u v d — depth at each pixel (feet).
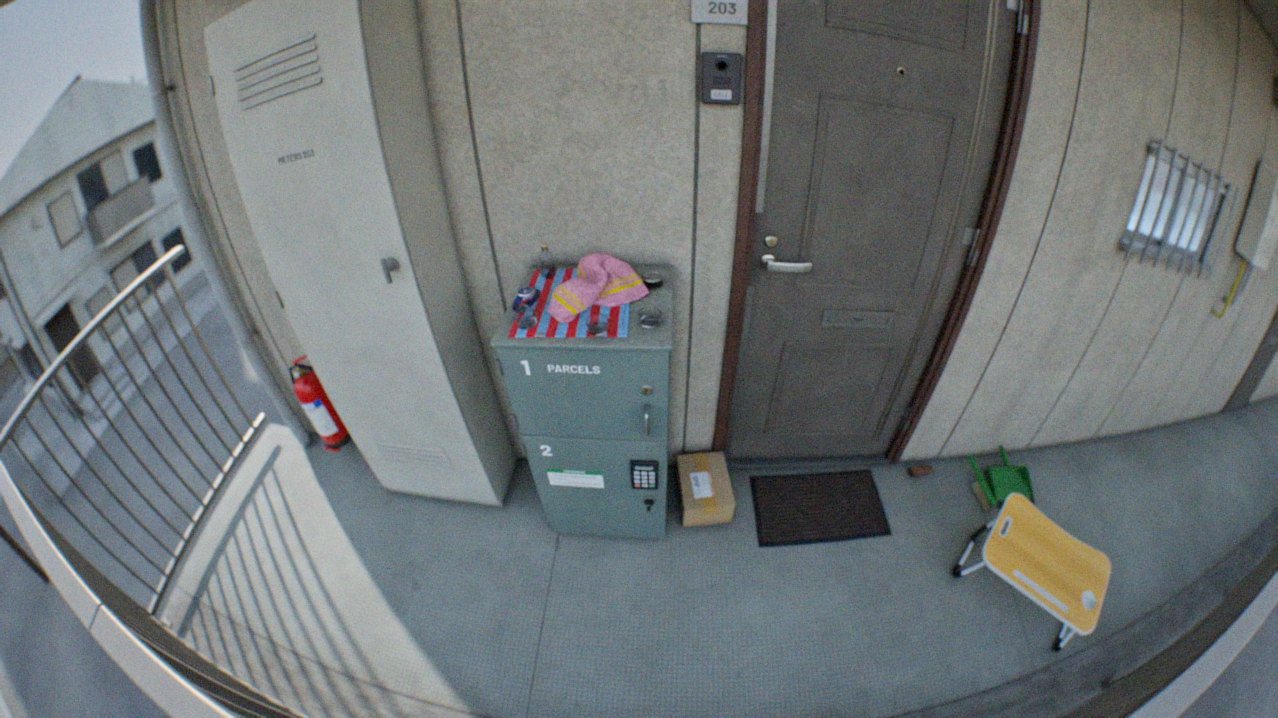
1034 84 2.965
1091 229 3.711
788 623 4.452
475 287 4.791
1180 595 2.943
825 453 6.215
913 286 4.519
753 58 3.259
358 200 3.253
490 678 3.965
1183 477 4.578
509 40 3.288
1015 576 3.624
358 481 6.023
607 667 4.145
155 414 4.075
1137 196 3.316
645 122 3.696
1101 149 3.141
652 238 4.353
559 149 3.873
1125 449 5.527
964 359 4.977
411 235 3.584
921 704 3.376
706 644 4.334
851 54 3.233
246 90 2.604
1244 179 2.471
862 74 3.325
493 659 4.152
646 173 3.973
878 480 5.943
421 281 3.805
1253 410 5.021
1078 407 5.418
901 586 4.615
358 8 2.342
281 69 2.533
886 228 4.164
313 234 3.446
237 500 5.427
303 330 4.134
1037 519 4.123
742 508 5.769
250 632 3.789
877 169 3.821
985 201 3.828
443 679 3.887
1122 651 2.847
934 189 3.862
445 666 4.017
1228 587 2.386
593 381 3.735
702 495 5.483
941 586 4.504
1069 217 3.689
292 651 3.762
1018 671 3.312
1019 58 2.849
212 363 5.312
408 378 4.416
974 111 3.333
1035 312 4.472
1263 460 3.728
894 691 3.581
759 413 5.778
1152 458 5.178
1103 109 2.878
